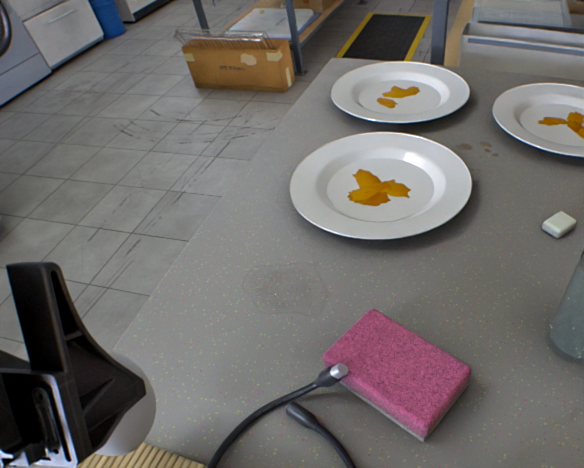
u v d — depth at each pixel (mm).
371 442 341
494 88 707
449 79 692
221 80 2652
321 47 3090
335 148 567
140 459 330
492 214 505
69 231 1881
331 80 735
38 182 2132
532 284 438
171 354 394
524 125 621
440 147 562
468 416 353
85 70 3013
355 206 510
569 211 508
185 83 2785
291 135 623
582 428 344
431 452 335
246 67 2543
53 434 183
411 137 578
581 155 547
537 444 337
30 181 2141
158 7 3886
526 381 371
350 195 522
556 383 369
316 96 698
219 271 458
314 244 479
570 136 603
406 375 339
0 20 2524
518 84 717
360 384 338
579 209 510
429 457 333
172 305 430
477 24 982
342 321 414
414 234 458
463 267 454
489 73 744
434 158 550
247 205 525
